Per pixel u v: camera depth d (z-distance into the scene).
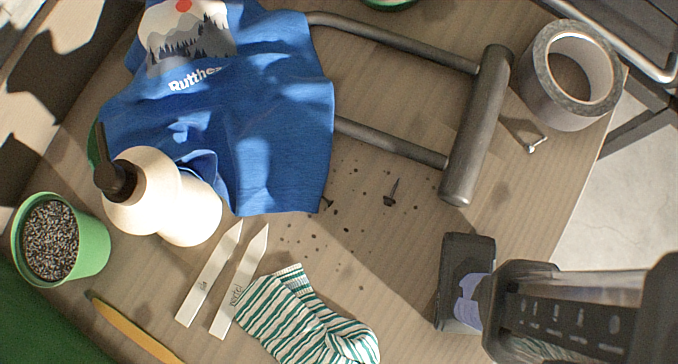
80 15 0.406
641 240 1.258
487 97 0.425
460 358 0.411
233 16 0.445
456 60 0.445
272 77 0.438
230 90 0.451
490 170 0.446
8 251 0.442
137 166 0.305
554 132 0.452
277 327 0.414
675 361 0.087
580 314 0.153
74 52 0.429
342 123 0.439
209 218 0.410
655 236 1.258
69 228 0.376
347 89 0.466
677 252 0.104
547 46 0.417
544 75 0.411
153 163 0.322
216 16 0.426
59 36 0.394
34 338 0.337
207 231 0.417
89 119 0.469
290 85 0.436
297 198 0.432
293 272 0.430
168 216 0.323
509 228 0.434
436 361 0.412
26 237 0.376
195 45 0.411
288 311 0.413
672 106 0.557
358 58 0.472
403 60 0.471
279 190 0.444
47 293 0.432
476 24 0.477
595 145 0.448
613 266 1.247
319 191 0.435
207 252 0.438
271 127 0.431
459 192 0.409
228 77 0.441
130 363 0.417
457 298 0.363
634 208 1.279
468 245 0.407
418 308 0.422
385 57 0.472
